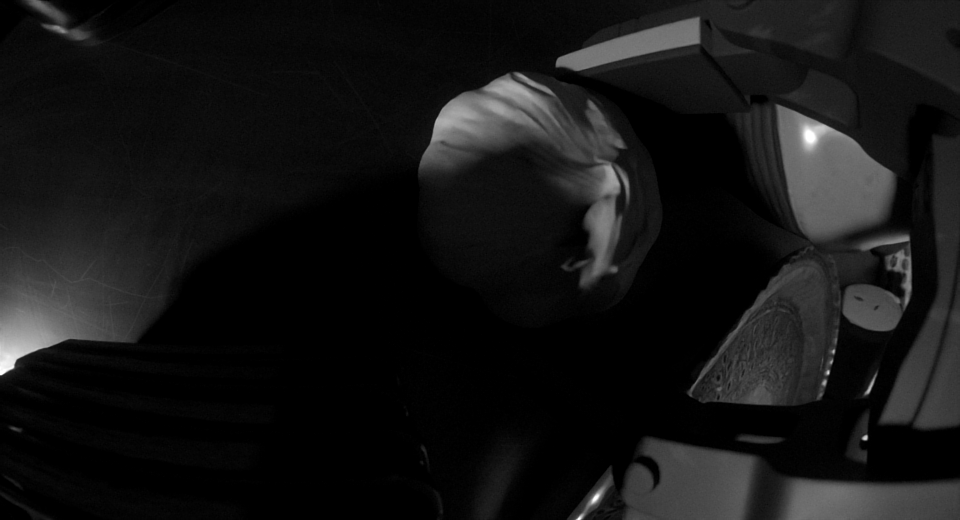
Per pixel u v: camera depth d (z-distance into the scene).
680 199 0.113
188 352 0.051
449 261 0.057
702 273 0.125
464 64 0.079
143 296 0.059
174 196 0.059
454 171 0.052
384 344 0.084
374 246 0.079
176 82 0.054
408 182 0.079
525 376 0.072
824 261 0.155
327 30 0.065
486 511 0.107
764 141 0.063
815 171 0.053
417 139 0.078
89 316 0.052
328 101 0.069
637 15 0.095
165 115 0.054
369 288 0.080
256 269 0.070
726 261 0.132
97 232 0.051
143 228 0.057
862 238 0.052
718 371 0.144
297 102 0.067
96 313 0.053
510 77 0.055
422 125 0.078
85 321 0.051
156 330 0.061
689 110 0.059
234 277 0.068
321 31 0.065
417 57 0.074
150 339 0.060
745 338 0.150
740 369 0.155
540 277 0.054
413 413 0.090
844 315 0.218
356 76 0.070
